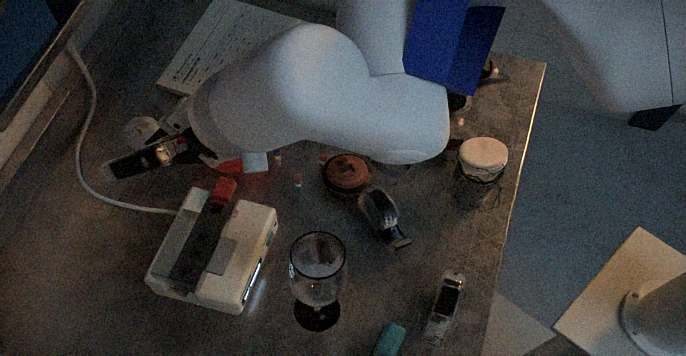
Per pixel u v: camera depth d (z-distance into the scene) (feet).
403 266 2.682
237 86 1.380
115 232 2.700
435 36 1.381
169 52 3.163
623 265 2.969
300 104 1.269
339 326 2.549
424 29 1.392
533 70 3.207
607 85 1.244
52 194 2.771
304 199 2.812
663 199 6.243
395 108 1.395
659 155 6.481
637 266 2.970
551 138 6.526
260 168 1.589
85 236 2.686
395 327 2.321
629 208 6.180
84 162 2.852
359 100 1.341
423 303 2.609
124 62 3.121
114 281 2.600
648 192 6.273
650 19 1.179
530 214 6.105
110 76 3.042
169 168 2.856
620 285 2.922
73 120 2.848
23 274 2.598
